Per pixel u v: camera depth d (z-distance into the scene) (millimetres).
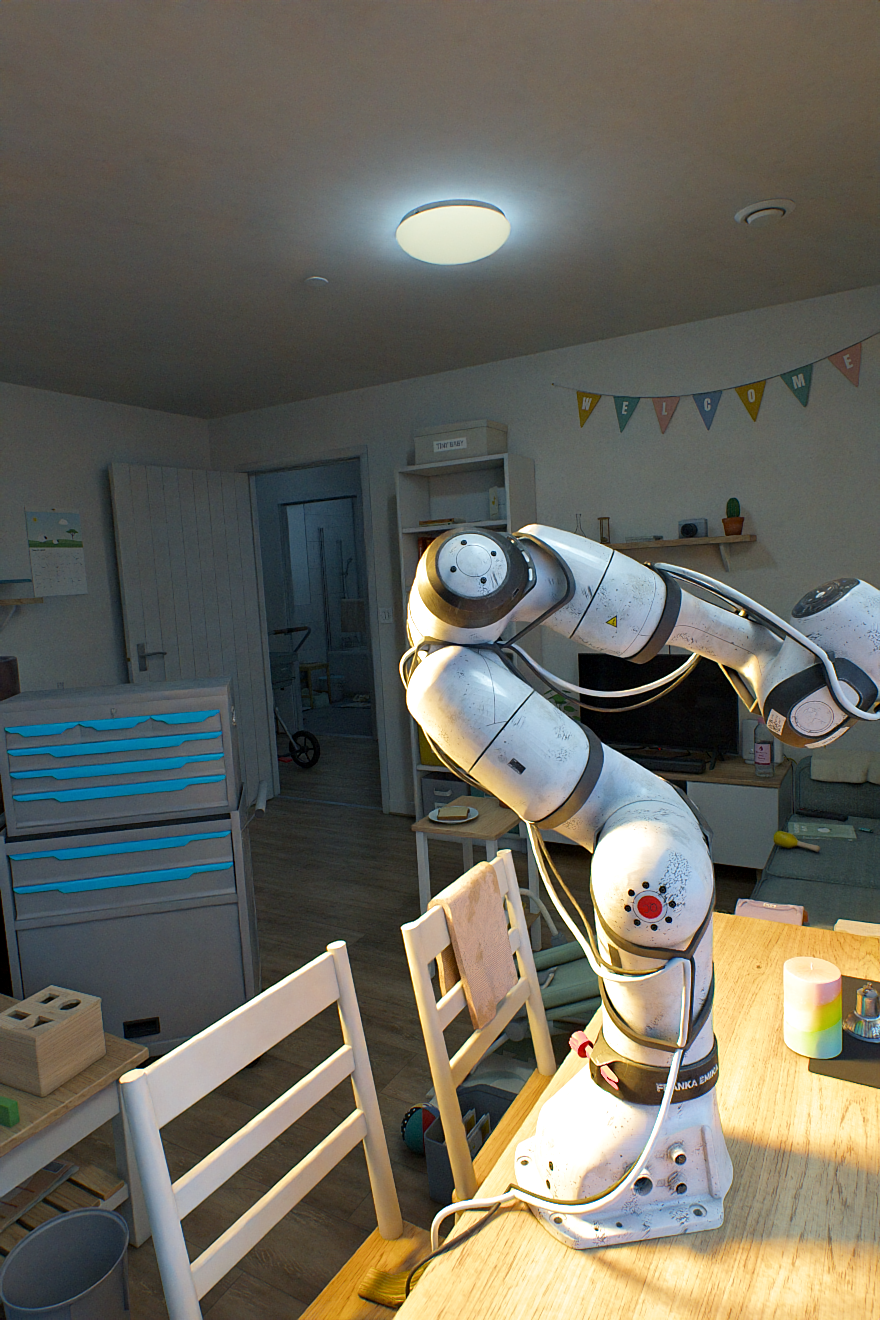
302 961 2882
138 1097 833
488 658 833
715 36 1581
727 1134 868
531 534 853
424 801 4127
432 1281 708
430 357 3815
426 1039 1162
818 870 2358
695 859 697
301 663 8703
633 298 3124
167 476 4407
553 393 3826
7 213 2149
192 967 2216
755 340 3359
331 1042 2369
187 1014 2226
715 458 3496
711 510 3531
